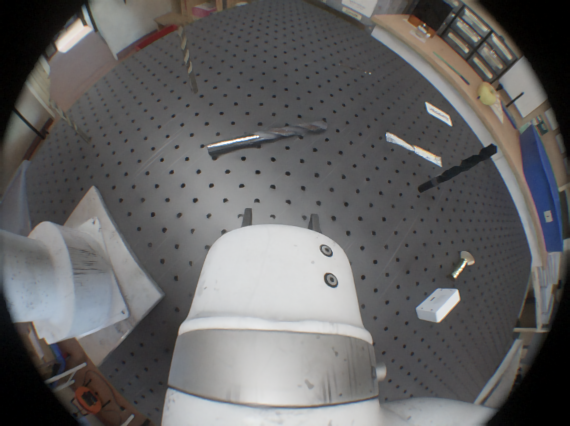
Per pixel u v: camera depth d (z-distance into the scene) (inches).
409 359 8.71
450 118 13.57
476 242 11.04
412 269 9.88
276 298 2.69
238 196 9.55
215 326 2.02
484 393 11.71
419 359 8.86
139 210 8.77
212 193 9.42
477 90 13.81
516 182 14.38
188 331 2.21
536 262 14.38
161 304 8.00
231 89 10.90
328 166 10.47
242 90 10.96
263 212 9.53
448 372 8.65
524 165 13.19
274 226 3.83
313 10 15.03
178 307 8.10
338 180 10.37
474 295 10.13
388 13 19.45
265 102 10.92
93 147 9.14
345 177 10.52
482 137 16.05
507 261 11.43
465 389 8.30
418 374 8.51
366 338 2.30
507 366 12.12
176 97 10.38
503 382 11.17
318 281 3.03
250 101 10.83
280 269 3.06
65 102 43.74
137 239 8.47
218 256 3.48
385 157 11.16
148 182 9.12
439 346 9.05
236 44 12.04
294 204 9.80
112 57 50.78
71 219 7.51
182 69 10.96
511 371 11.74
